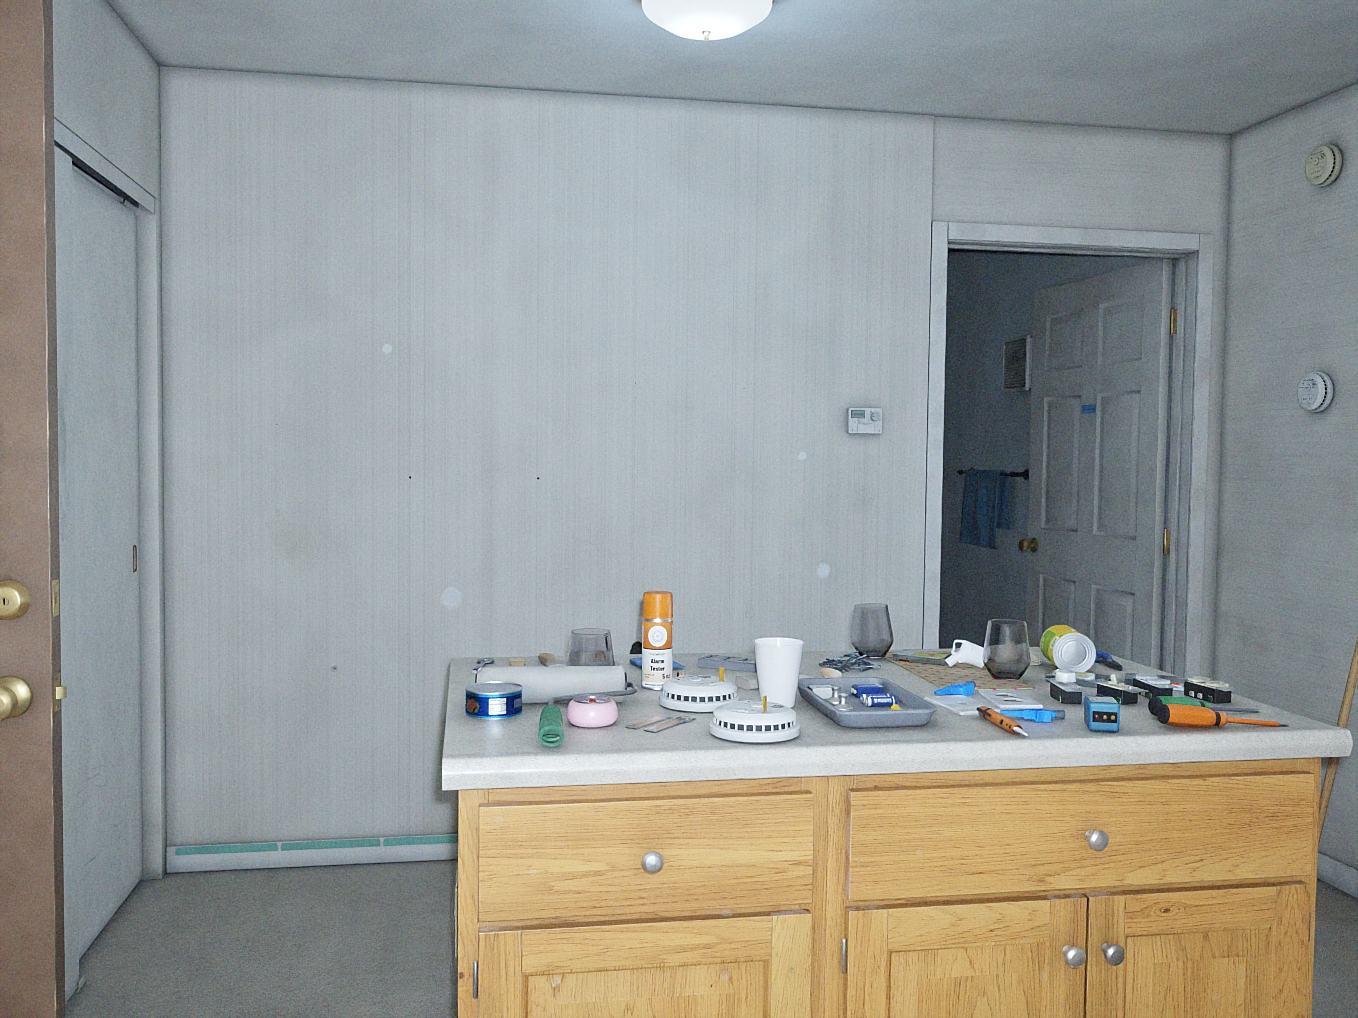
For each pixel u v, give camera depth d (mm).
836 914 1600
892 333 3867
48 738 1802
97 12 2868
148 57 3324
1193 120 3882
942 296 3892
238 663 3564
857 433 3843
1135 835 1649
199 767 3559
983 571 5991
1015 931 1625
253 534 3553
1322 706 3610
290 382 3551
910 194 3855
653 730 1632
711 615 3808
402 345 3602
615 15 3004
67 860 2706
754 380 3795
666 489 3763
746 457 3803
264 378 3537
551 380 3684
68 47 2662
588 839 1516
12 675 1789
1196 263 4056
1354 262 3486
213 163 3484
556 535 3710
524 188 3642
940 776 1616
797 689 1941
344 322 3569
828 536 3863
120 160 3061
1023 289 5569
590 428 3712
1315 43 3149
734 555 3812
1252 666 3933
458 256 3618
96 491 3041
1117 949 1621
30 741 1798
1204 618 4126
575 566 3725
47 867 1811
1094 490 4601
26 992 1814
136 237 3397
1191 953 1676
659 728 1646
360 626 3620
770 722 1575
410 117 3574
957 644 6307
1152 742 1631
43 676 1797
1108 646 4509
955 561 6336
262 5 2964
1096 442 4591
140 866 3462
